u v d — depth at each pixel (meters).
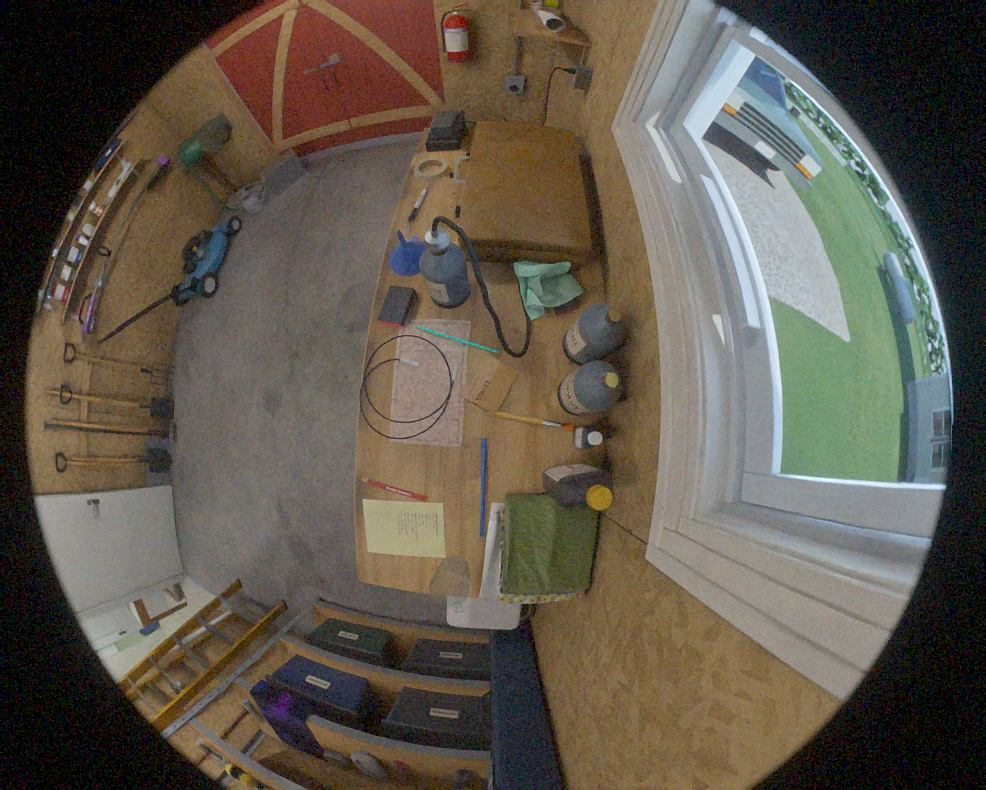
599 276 0.711
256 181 1.777
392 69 1.030
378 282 0.708
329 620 1.333
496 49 0.861
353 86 1.117
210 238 1.477
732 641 0.167
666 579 0.341
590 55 0.441
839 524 0.118
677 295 0.366
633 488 0.512
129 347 1.055
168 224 1.108
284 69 0.660
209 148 0.871
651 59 0.196
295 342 1.616
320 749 0.453
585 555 0.625
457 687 0.925
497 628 1.101
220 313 1.642
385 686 0.919
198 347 1.620
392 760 0.467
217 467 1.542
